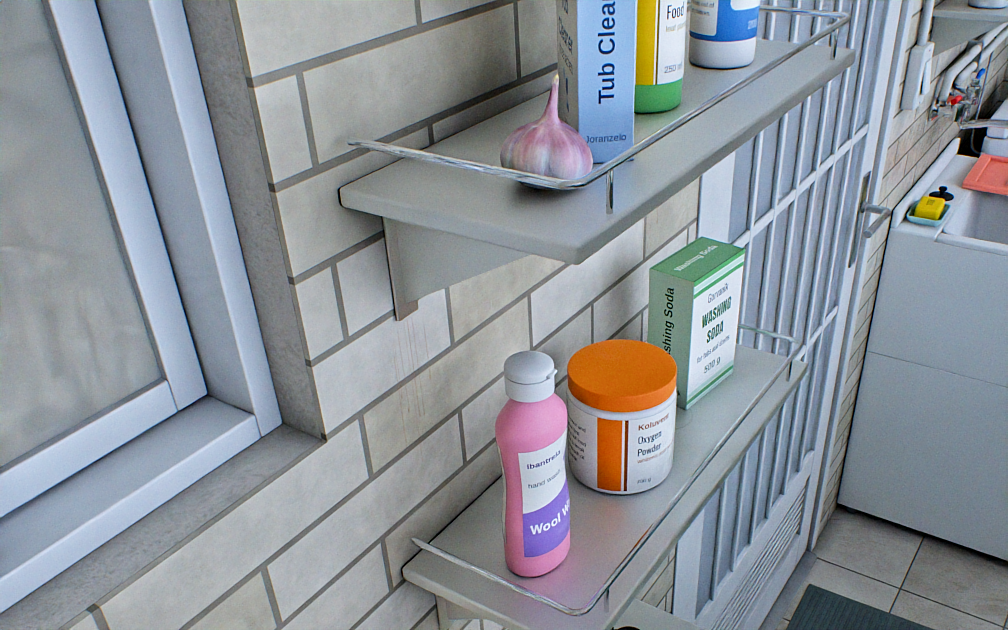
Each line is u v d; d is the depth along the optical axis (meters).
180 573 0.599
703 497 0.883
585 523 0.856
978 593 2.343
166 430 0.665
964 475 2.339
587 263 0.946
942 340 2.194
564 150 0.571
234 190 0.596
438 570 0.811
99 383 0.626
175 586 0.599
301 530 0.689
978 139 2.878
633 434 0.845
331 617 0.752
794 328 1.733
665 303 0.951
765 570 2.174
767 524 2.005
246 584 0.655
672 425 0.875
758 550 2.004
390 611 0.824
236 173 0.587
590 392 0.831
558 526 0.783
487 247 0.634
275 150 0.565
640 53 0.700
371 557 0.775
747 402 1.012
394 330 0.713
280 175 0.574
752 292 1.487
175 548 0.594
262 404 0.681
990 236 2.530
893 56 1.756
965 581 2.378
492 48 0.714
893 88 1.785
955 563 2.432
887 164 1.941
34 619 0.546
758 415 0.991
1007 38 2.785
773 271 1.549
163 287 0.636
